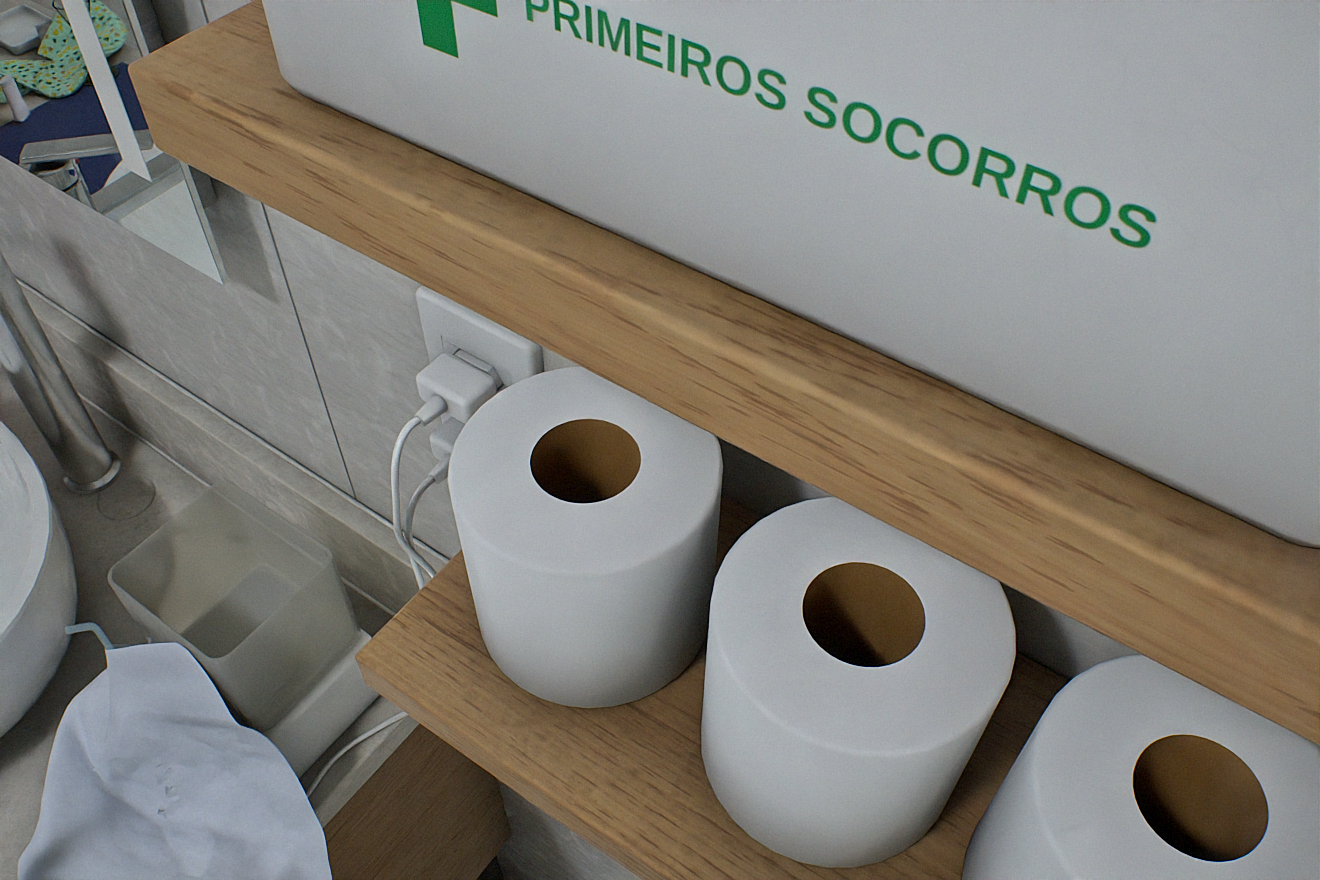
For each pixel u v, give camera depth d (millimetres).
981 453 178
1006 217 157
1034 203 153
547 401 431
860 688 350
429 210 221
